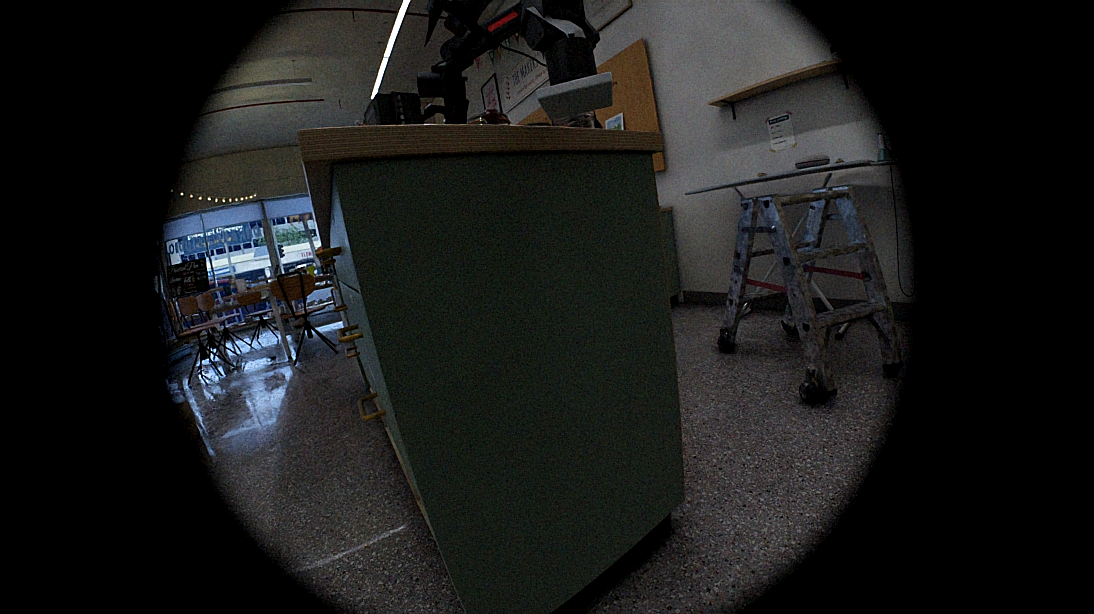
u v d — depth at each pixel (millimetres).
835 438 908
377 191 371
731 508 783
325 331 4400
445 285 419
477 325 445
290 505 1036
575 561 565
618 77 2695
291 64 3925
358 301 436
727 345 1674
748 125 2027
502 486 476
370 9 3254
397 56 4485
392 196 380
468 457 445
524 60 3696
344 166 350
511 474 483
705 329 2074
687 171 2476
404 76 5101
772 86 1783
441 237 414
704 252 2523
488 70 4401
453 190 420
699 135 2323
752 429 1067
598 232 558
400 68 4831
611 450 598
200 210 5728
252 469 1273
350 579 731
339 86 4891
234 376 2831
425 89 770
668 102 2450
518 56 3798
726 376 1455
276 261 6625
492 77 4339
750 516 743
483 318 449
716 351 1730
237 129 5164
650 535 718
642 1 2361
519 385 485
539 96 377
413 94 439
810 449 901
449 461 430
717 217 2371
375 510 994
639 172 609
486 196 445
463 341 435
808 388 1104
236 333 5893
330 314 3960
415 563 781
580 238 537
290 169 6717
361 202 362
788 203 1229
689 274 2676
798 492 765
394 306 387
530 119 3819
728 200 2272
